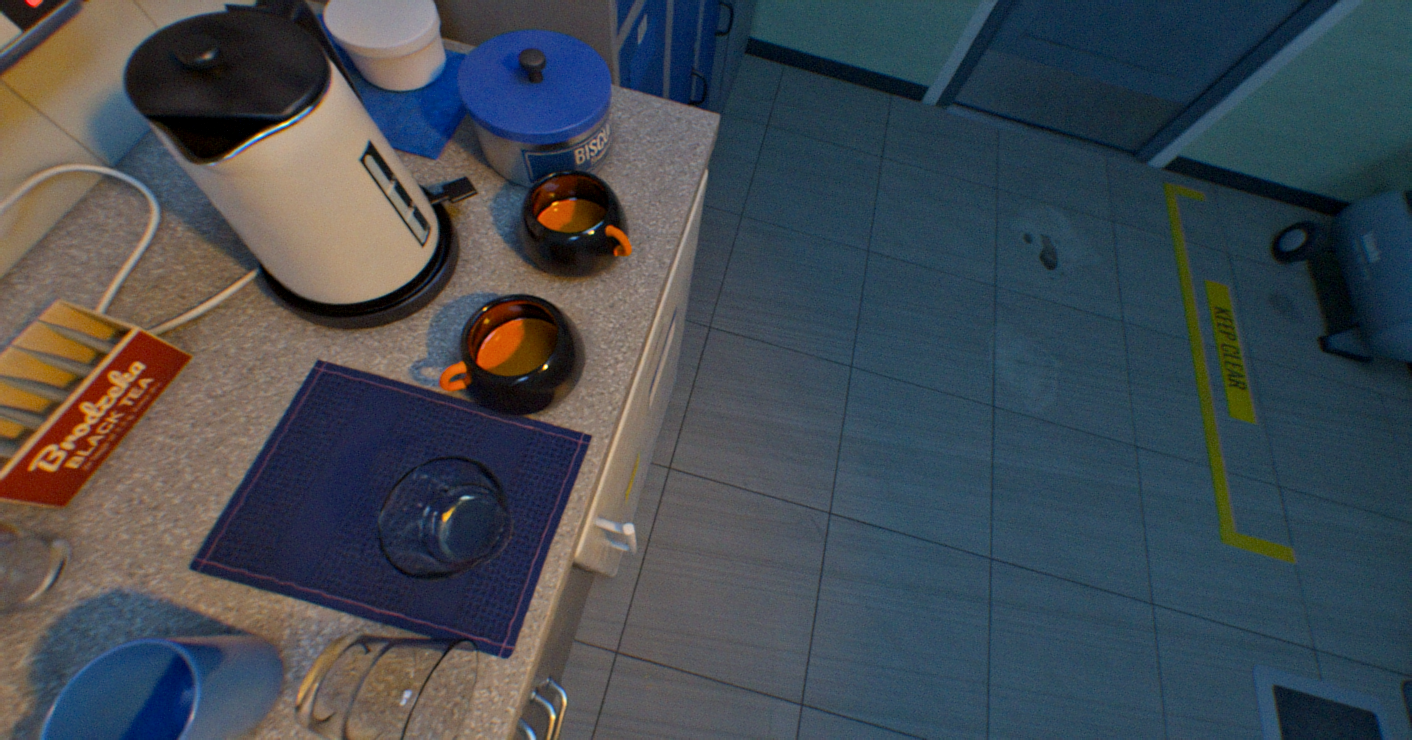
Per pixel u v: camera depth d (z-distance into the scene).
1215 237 1.984
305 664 0.403
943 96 2.084
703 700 1.200
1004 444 1.542
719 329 1.595
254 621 0.411
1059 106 2.024
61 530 0.422
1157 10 1.678
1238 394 1.704
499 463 0.477
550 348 0.519
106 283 0.508
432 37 0.607
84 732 0.322
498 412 0.496
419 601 0.426
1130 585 1.414
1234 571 1.461
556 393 0.478
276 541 0.433
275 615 0.414
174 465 0.450
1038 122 2.101
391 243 0.466
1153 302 1.823
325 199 0.397
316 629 0.413
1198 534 1.494
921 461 1.492
